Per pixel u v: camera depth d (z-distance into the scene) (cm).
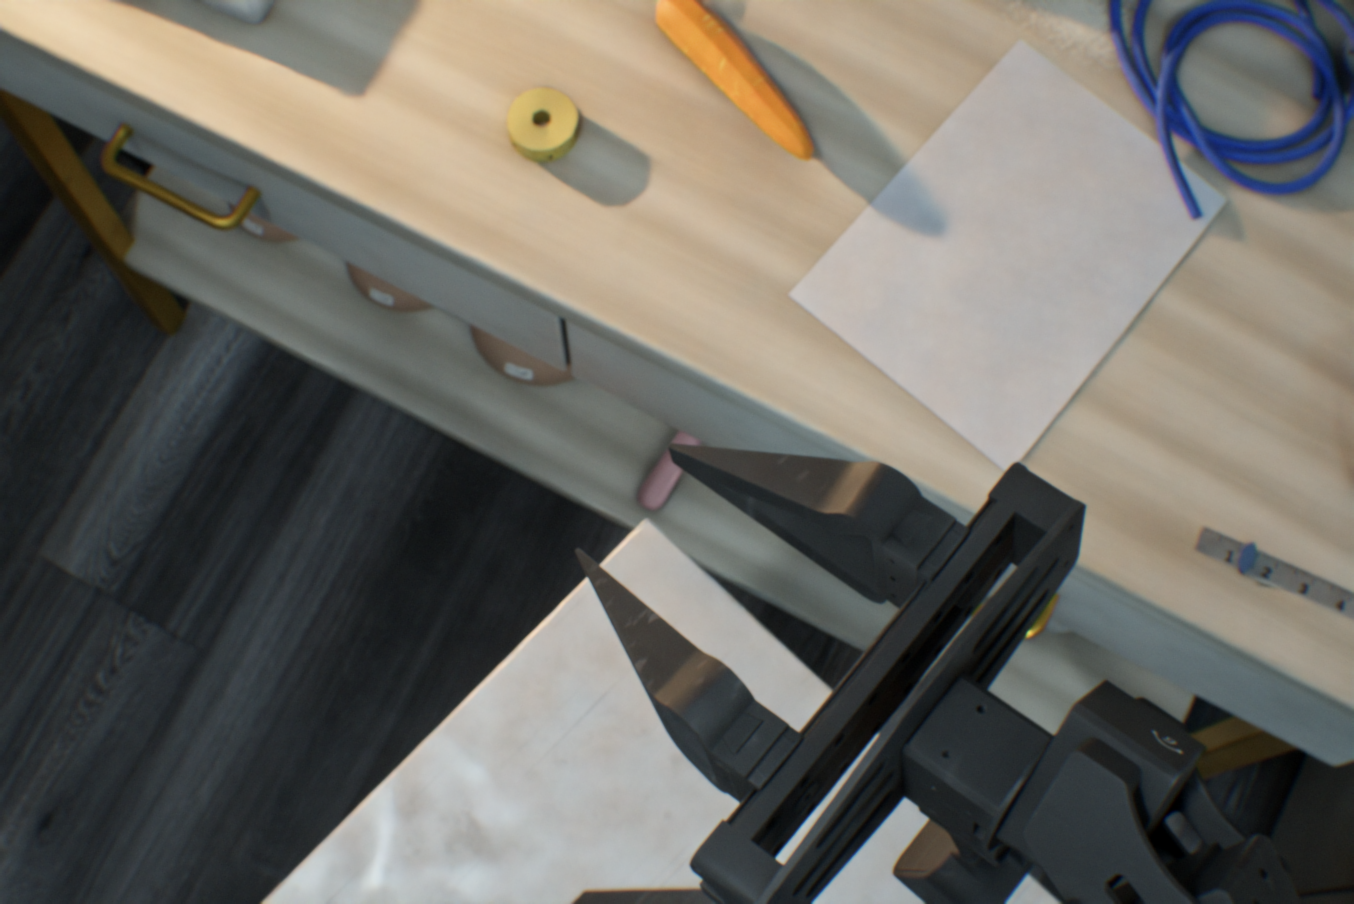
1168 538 100.2
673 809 106.2
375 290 167.3
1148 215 105.7
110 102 113.8
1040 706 159.4
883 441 101.7
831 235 105.1
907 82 108.0
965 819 48.2
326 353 168.1
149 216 172.0
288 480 187.6
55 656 182.1
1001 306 103.9
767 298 104.0
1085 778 43.3
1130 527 100.4
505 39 108.6
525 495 187.4
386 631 183.3
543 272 104.4
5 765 178.8
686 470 53.7
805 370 102.8
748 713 47.5
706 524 163.9
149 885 175.7
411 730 180.5
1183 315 104.0
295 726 180.5
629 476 165.0
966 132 107.0
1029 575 48.9
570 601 109.6
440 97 107.5
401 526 186.4
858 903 104.7
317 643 182.9
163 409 189.7
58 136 147.0
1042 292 104.2
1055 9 109.6
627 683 108.3
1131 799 42.8
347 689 181.6
